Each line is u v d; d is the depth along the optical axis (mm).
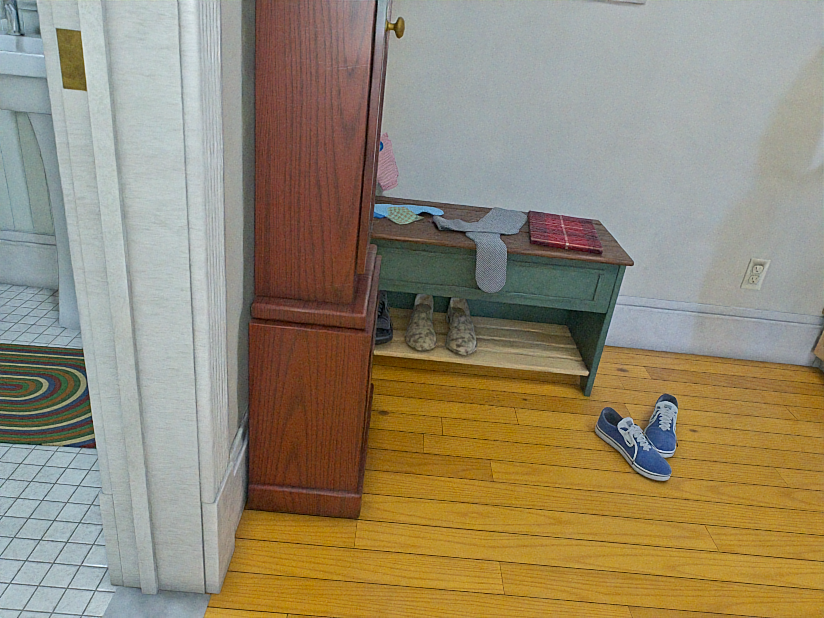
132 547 1120
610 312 1821
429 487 1501
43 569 1183
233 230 1107
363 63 1031
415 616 1179
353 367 1226
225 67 958
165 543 1115
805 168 2008
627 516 1485
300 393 1254
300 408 1269
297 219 1148
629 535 1430
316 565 1260
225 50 949
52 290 2195
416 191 2056
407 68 1892
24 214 2104
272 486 1350
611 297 1802
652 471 1602
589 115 1945
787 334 2249
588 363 1934
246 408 1378
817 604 1309
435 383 1921
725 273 2169
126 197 840
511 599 1237
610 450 1711
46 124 1707
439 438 1677
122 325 911
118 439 1016
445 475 1546
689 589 1308
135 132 803
